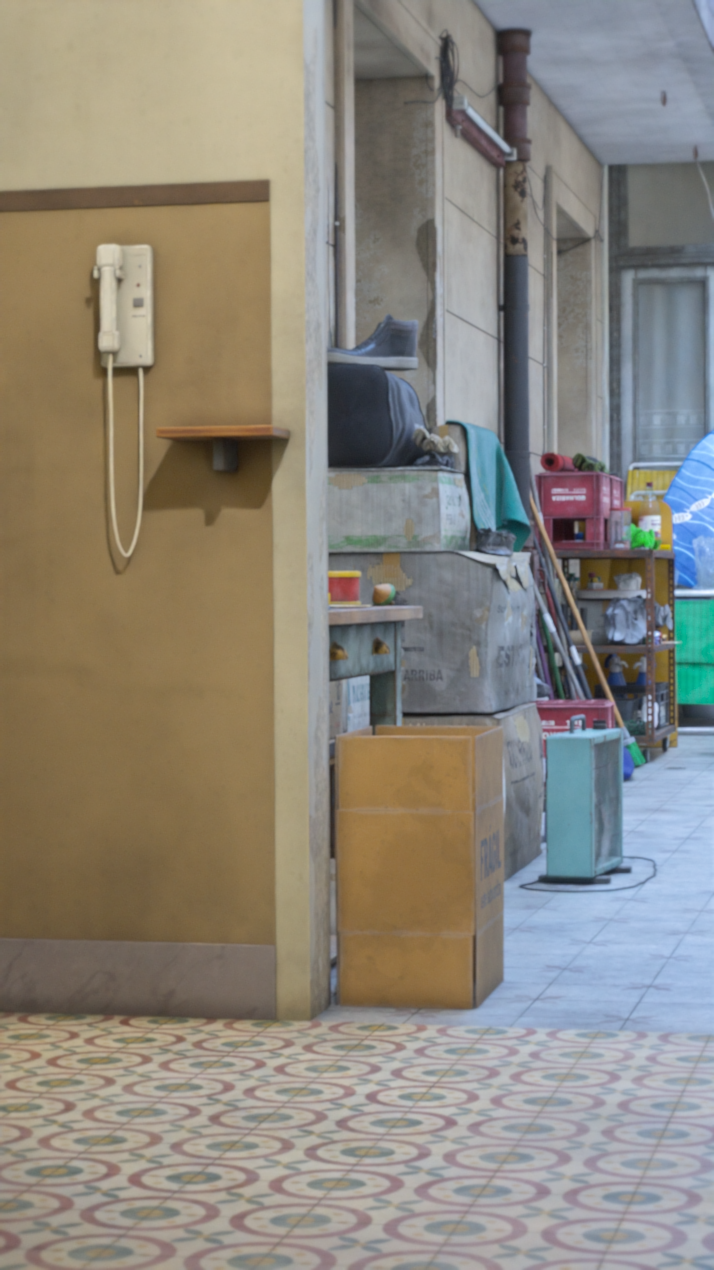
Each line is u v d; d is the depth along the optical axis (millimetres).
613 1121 3832
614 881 6930
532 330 12053
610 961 5459
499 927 5136
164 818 4785
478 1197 3362
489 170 10875
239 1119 3864
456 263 10108
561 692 11404
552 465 11695
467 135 10218
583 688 11210
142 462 4766
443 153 9654
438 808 4853
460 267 10195
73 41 4791
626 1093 4043
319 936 4809
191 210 4747
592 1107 3936
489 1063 4304
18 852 4850
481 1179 3464
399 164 9562
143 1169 3537
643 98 12613
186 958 4778
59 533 4818
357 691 6575
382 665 5699
